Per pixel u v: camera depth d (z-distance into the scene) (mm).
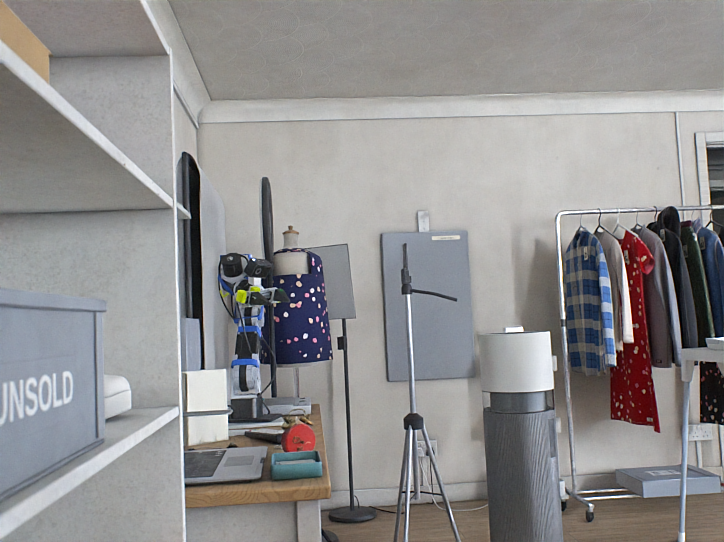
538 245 4140
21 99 608
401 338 4009
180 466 1153
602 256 3502
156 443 1153
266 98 3977
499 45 3357
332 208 4066
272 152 4064
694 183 4241
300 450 1456
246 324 2182
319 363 3994
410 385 2776
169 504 1147
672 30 3273
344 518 3661
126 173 909
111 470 1144
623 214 4193
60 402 661
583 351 3792
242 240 4013
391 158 4114
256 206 4034
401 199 4100
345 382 3820
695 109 4267
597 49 3466
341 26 3059
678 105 4256
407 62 3522
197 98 3838
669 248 3603
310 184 4067
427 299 4037
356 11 2918
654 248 3560
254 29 3048
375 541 3322
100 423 785
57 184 955
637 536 3217
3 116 653
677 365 3431
